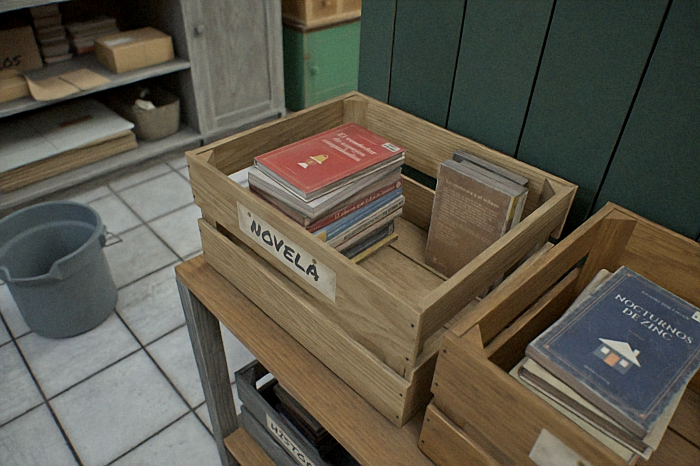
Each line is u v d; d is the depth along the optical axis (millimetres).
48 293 1392
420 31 839
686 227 654
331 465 1056
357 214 773
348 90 2868
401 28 865
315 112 850
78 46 2185
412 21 842
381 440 604
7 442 1244
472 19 760
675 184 643
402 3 842
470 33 772
